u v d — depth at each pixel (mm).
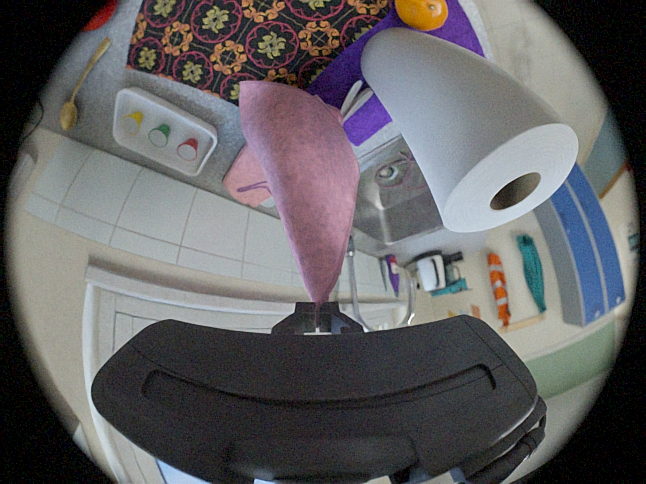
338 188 167
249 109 198
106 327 184
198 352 61
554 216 702
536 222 1033
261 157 176
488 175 60
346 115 238
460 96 57
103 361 145
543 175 50
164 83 143
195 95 181
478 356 52
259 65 162
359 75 186
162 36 78
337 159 177
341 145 191
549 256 874
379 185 664
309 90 207
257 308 370
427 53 73
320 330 119
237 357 63
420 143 96
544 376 535
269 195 397
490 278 1256
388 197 747
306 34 131
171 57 111
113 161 206
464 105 56
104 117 130
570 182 541
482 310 1303
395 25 112
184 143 226
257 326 476
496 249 1343
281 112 168
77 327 98
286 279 485
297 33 128
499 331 1094
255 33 120
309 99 178
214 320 394
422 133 90
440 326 78
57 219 96
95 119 119
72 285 112
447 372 50
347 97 211
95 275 146
